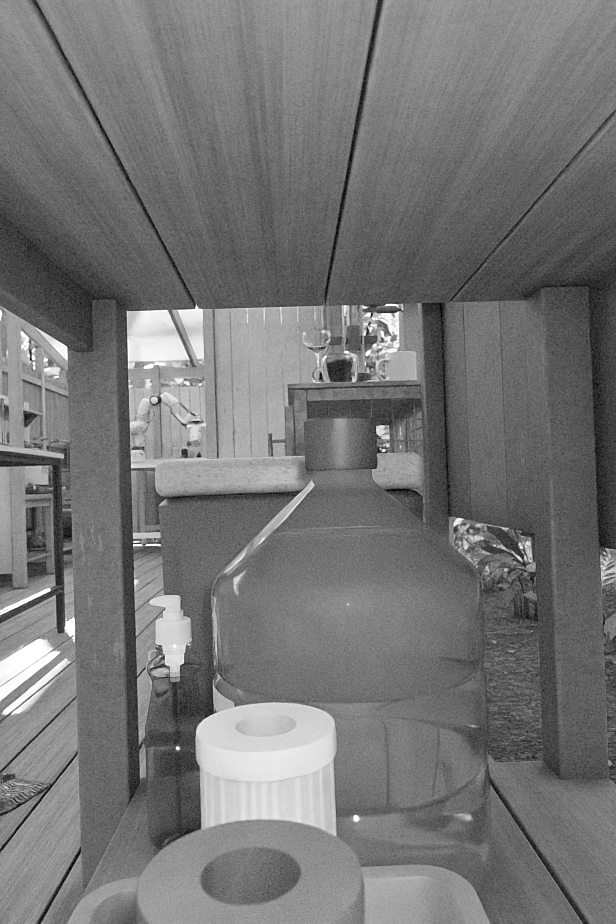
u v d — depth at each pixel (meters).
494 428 1.146
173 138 0.406
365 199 0.503
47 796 1.399
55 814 1.319
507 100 0.377
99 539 0.730
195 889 0.187
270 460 0.914
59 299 0.628
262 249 0.603
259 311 4.542
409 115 0.389
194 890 0.186
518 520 1.039
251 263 0.640
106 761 0.726
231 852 0.206
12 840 1.225
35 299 0.567
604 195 0.510
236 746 0.289
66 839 1.223
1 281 0.500
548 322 0.745
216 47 0.323
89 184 0.463
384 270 0.675
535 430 0.778
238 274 0.672
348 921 0.175
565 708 0.737
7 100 0.360
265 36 0.316
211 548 0.908
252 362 4.534
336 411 2.141
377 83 0.357
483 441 1.213
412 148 0.428
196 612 0.908
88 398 0.733
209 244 0.586
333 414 2.232
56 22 0.302
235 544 0.909
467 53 0.334
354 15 0.304
